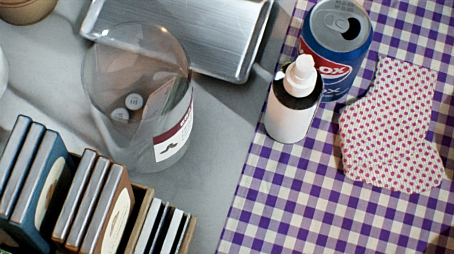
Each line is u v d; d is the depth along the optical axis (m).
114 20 0.842
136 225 0.681
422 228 0.766
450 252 0.757
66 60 0.830
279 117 0.736
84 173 0.597
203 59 0.826
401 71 0.821
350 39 0.770
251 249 0.759
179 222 0.708
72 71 0.825
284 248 0.759
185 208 0.774
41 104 0.812
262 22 0.831
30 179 0.562
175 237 0.707
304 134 0.782
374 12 0.850
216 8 0.847
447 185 0.781
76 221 0.584
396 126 0.796
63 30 0.842
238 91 0.818
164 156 0.747
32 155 0.571
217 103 0.813
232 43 0.833
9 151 0.569
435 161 0.787
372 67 0.827
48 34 0.840
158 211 0.697
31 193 0.559
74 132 0.801
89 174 0.600
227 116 0.808
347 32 0.766
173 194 0.779
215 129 0.803
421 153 0.789
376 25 0.845
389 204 0.775
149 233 0.688
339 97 0.799
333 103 0.813
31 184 0.561
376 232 0.765
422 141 0.791
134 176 0.785
